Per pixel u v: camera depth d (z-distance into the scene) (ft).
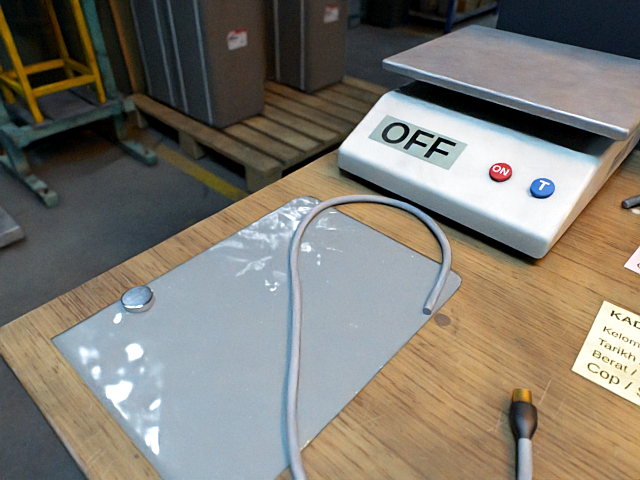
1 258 5.543
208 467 0.917
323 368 1.100
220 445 0.952
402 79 10.325
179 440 0.958
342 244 1.457
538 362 1.125
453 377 1.088
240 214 1.574
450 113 1.644
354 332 1.185
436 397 1.047
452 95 1.772
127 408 1.012
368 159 1.642
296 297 1.243
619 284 1.339
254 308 1.244
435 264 1.392
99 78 6.474
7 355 1.117
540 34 2.184
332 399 1.037
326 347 1.147
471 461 0.936
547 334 1.192
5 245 5.702
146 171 7.131
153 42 7.249
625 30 1.955
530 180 1.416
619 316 1.238
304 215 1.573
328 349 1.143
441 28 13.564
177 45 6.837
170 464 0.920
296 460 0.906
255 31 6.795
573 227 1.547
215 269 1.359
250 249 1.431
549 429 0.991
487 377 1.089
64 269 5.413
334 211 1.594
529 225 1.346
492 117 1.624
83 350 1.129
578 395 1.056
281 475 0.909
